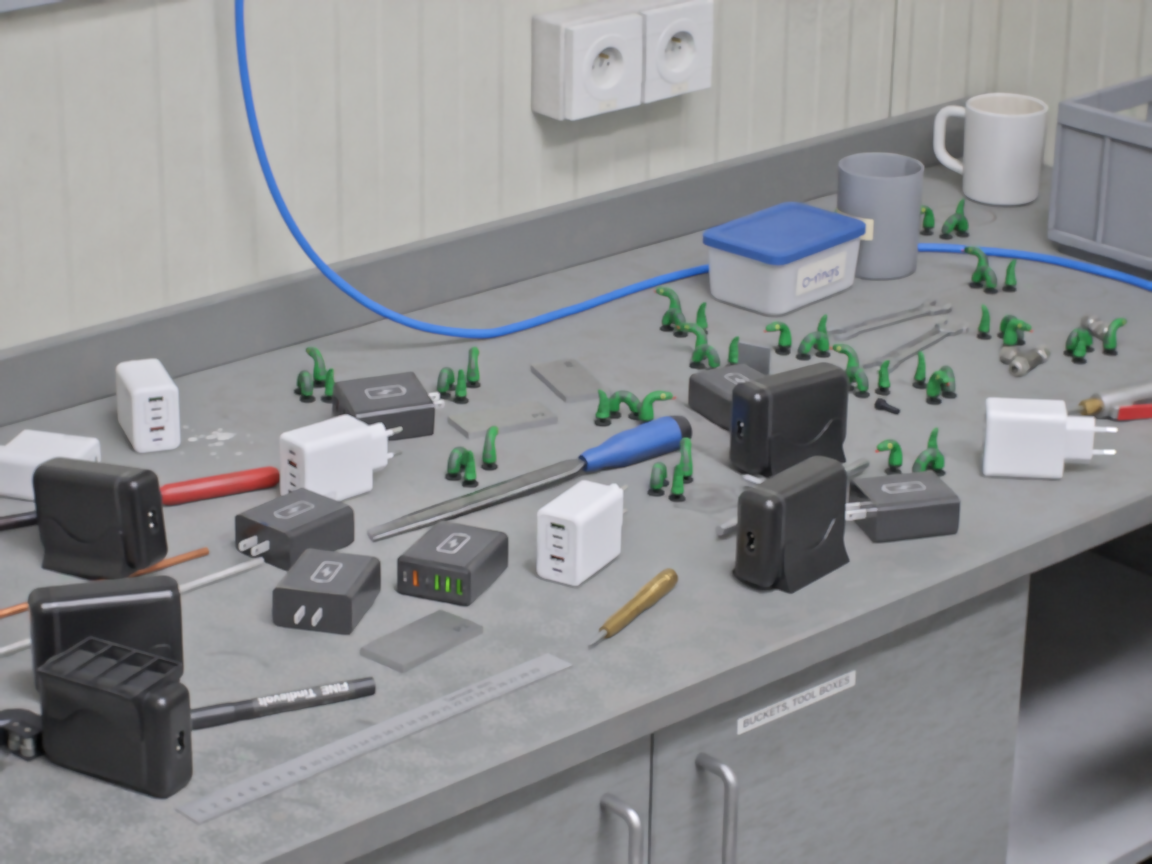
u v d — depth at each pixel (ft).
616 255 9.040
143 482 6.722
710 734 6.658
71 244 7.735
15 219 7.593
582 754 6.229
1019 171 9.492
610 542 6.914
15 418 7.706
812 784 6.975
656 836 6.637
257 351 8.193
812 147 9.505
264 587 6.808
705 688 6.440
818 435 7.493
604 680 6.396
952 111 9.616
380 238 8.456
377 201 8.406
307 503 7.010
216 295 8.079
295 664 6.447
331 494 7.224
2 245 7.590
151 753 5.841
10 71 7.448
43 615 6.168
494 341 8.329
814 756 6.947
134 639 6.244
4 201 7.554
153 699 5.805
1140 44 9.553
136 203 7.837
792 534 6.805
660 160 9.138
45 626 6.179
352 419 7.289
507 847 6.306
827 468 6.893
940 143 9.680
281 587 6.576
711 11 8.832
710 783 6.711
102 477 6.745
